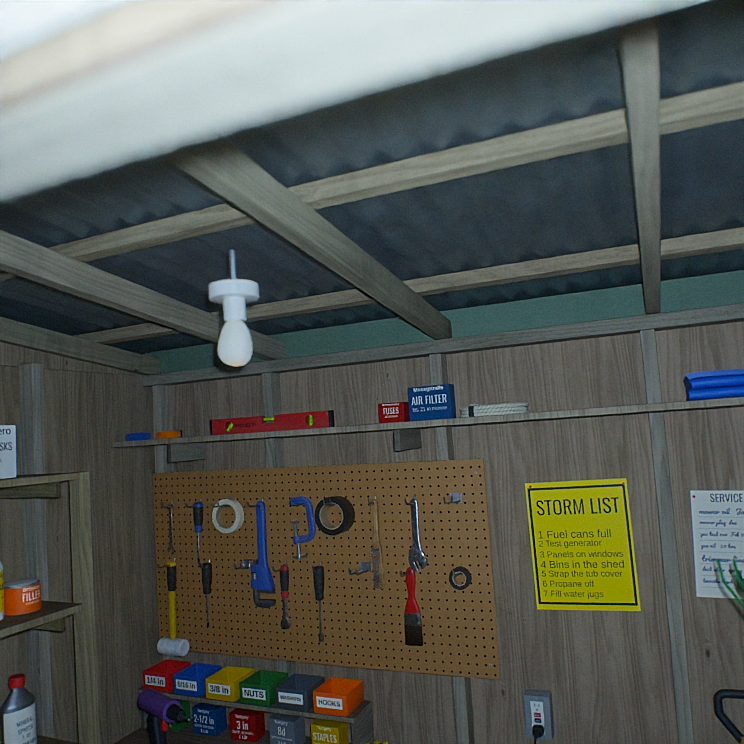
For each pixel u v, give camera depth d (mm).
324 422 1961
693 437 1711
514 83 925
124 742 2056
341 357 2073
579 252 1582
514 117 1023
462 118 1025
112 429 2241
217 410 2332
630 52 696
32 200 1272
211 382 2350
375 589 1956
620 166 1188
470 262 1676
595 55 886
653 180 987
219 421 2116
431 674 1955
